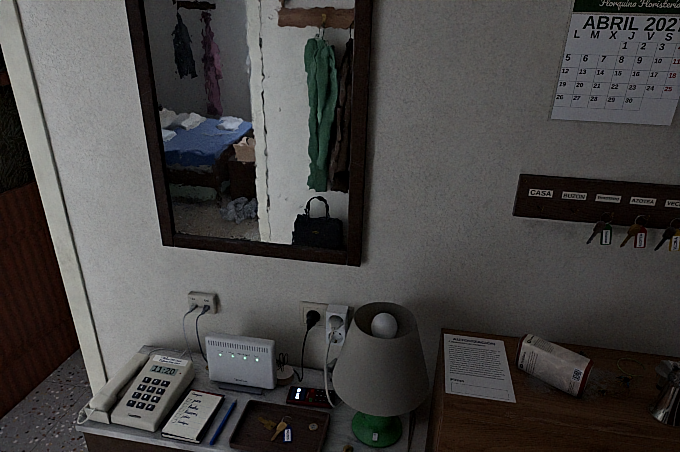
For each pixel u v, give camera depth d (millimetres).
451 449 1038
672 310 1127
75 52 1122
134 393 1218
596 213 1049
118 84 1137
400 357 1003
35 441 2075
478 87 998
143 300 1405
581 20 909
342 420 1209
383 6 966
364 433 1152
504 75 979
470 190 1092
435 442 1093
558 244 1109
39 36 1122
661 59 912
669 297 1115
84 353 1526
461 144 1053
